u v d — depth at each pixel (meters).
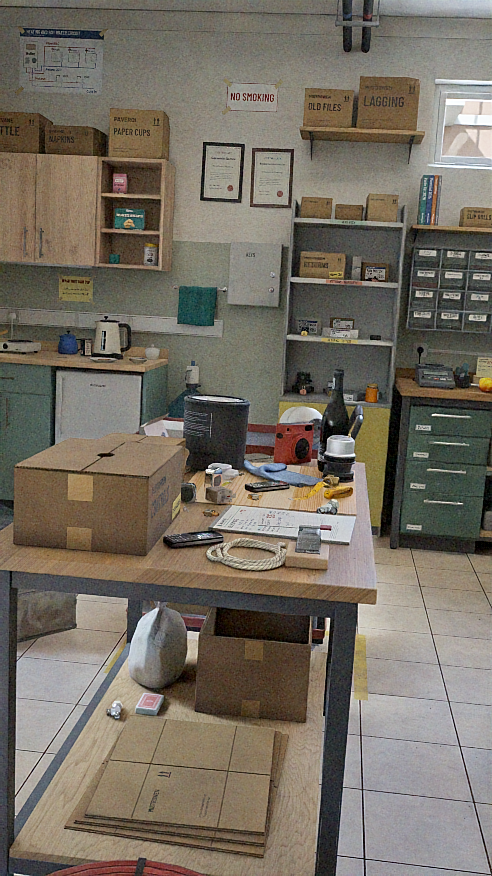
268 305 5.051
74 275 5.228
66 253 4.908
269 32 4.867
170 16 4.876
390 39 4.810
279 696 2.300
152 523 1.662
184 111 4.998
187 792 1.918
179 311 5.100
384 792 2.363
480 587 4.134
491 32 4.728
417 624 3.610
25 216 4.900
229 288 5.060
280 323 5.136
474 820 2.256
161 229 4.846
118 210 4.910
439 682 3.068
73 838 1.771
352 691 2.960
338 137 4.816
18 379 4.758
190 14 4.848
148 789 1.921
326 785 1.623
